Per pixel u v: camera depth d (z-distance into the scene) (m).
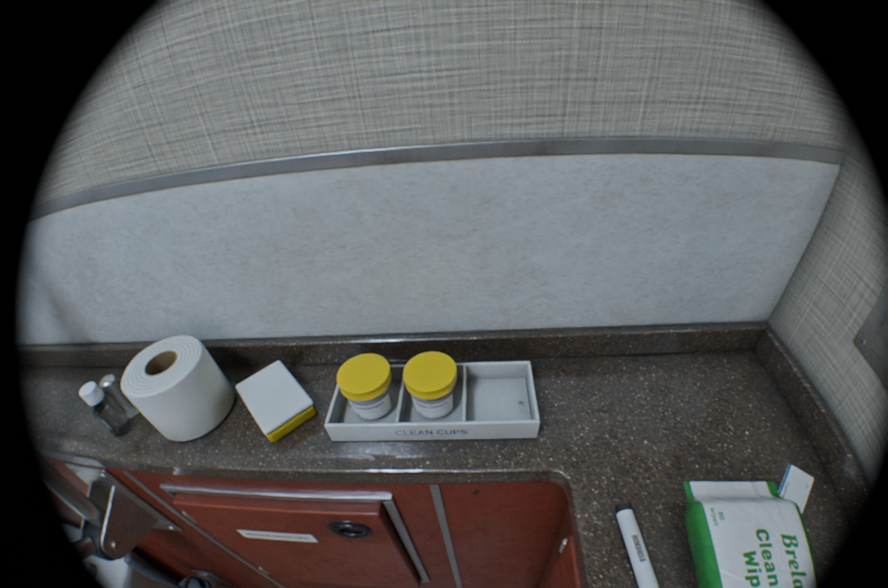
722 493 0.361
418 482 0.447
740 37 0.291
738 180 0.380
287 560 0.675
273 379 0.510
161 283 0.485
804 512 0.354
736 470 0.401
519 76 0.328
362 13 0.295
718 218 0.410
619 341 0.523
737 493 0.359
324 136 0.365
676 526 0.365
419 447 0.454
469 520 0.558
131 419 0.504
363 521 0.519
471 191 0.400
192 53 0.308
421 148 0.369
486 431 0.445
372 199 0.407
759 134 0.348
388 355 0.549
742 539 0.301
